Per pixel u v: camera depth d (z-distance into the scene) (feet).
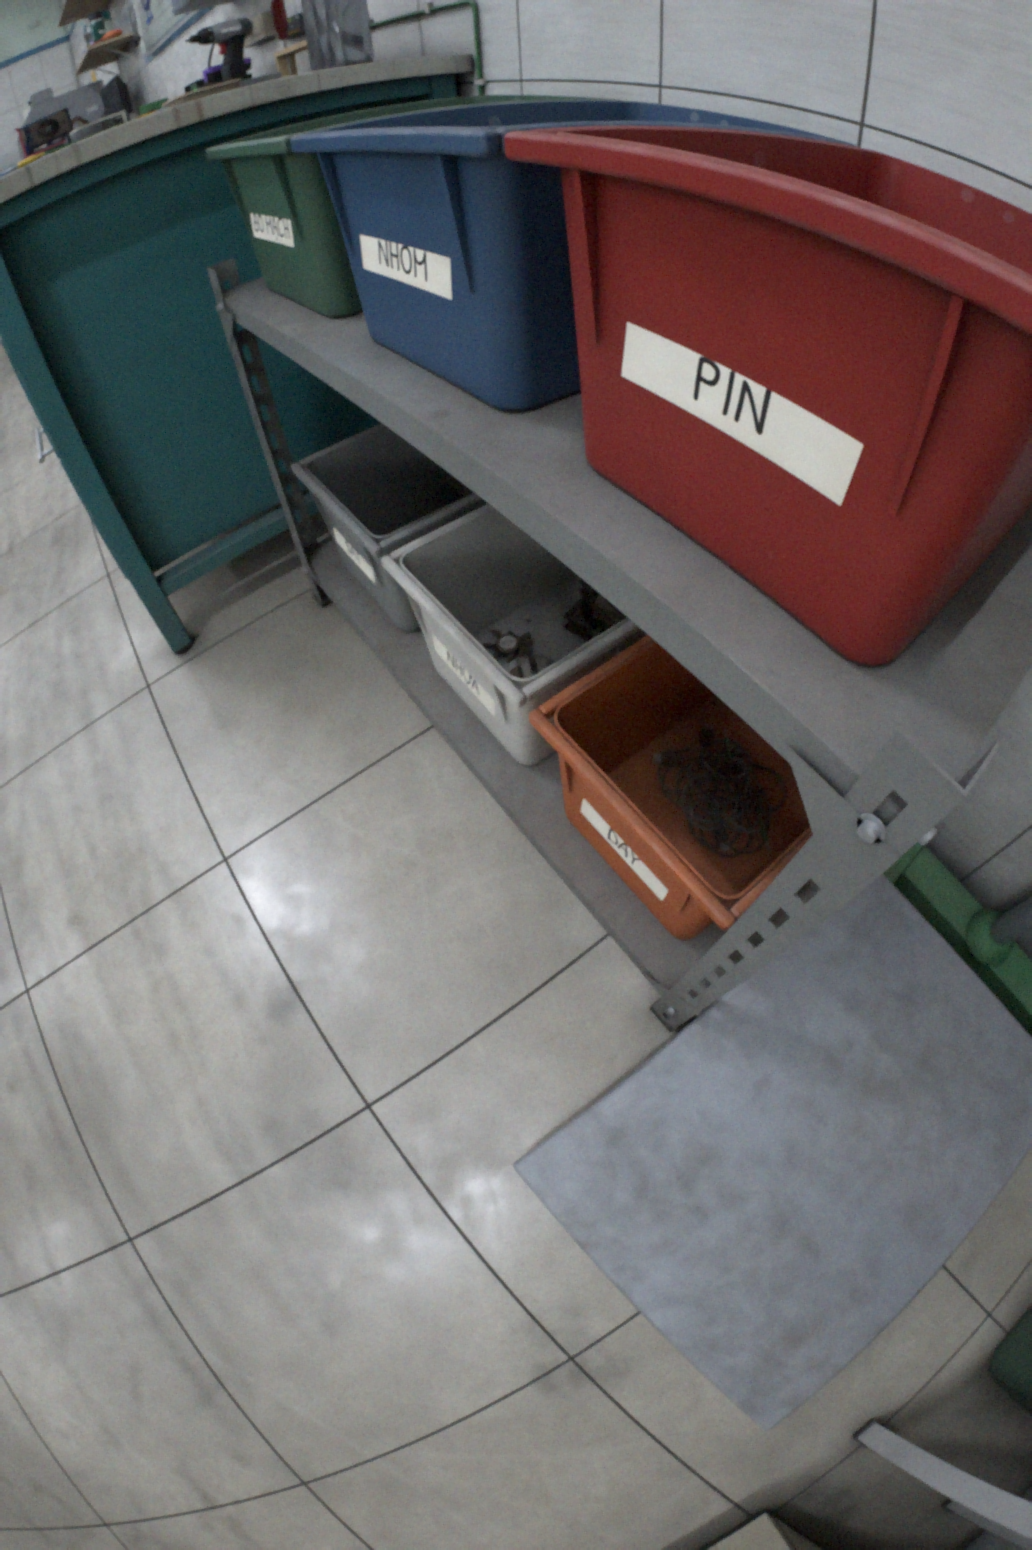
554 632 3.056
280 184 1.398
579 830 2.469
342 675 3.416
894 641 0.856
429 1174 2.074
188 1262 1.811
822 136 1.160
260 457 3.207
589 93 1.754
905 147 1.098
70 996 2.453
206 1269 1.802
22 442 5.679
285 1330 1.674
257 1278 1.800
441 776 3.048
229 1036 2.385
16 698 3.491
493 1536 1.084
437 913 2.679
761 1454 1.236
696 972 1.762
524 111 1.387
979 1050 1.849
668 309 0.797
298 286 1.837
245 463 3.173
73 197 1.659
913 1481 0.940
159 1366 1.498
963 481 0.590
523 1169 1.820
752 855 2.388
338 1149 2.130
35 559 4.311
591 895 2.359
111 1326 1.576
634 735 2.542
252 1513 1.076
